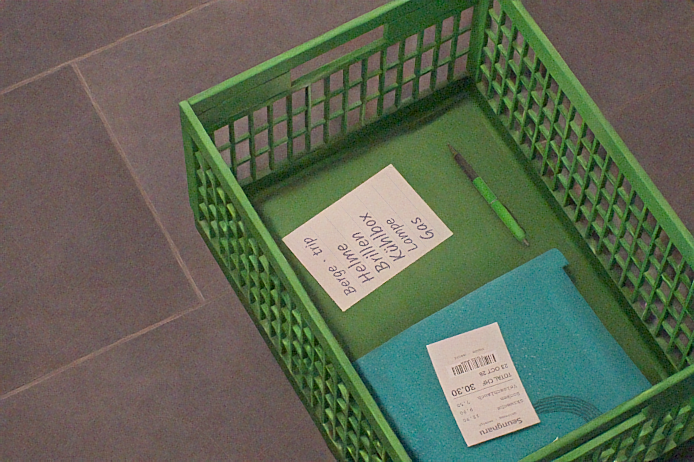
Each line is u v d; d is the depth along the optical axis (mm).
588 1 2120
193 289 1952
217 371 1912
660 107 2060
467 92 2054
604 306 1945
